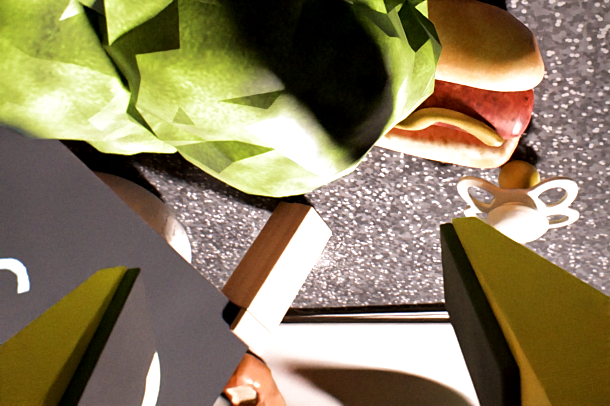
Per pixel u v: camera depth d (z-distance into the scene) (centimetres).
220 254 38.3
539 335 6.5
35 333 7.4
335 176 10.2
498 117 19.9
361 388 47.3
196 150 9.2
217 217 35.3
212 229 36.4
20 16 7.9
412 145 21.3
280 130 8.5
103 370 7.2
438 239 33.0
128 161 33.0
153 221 31.5
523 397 6.5
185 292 26.4
